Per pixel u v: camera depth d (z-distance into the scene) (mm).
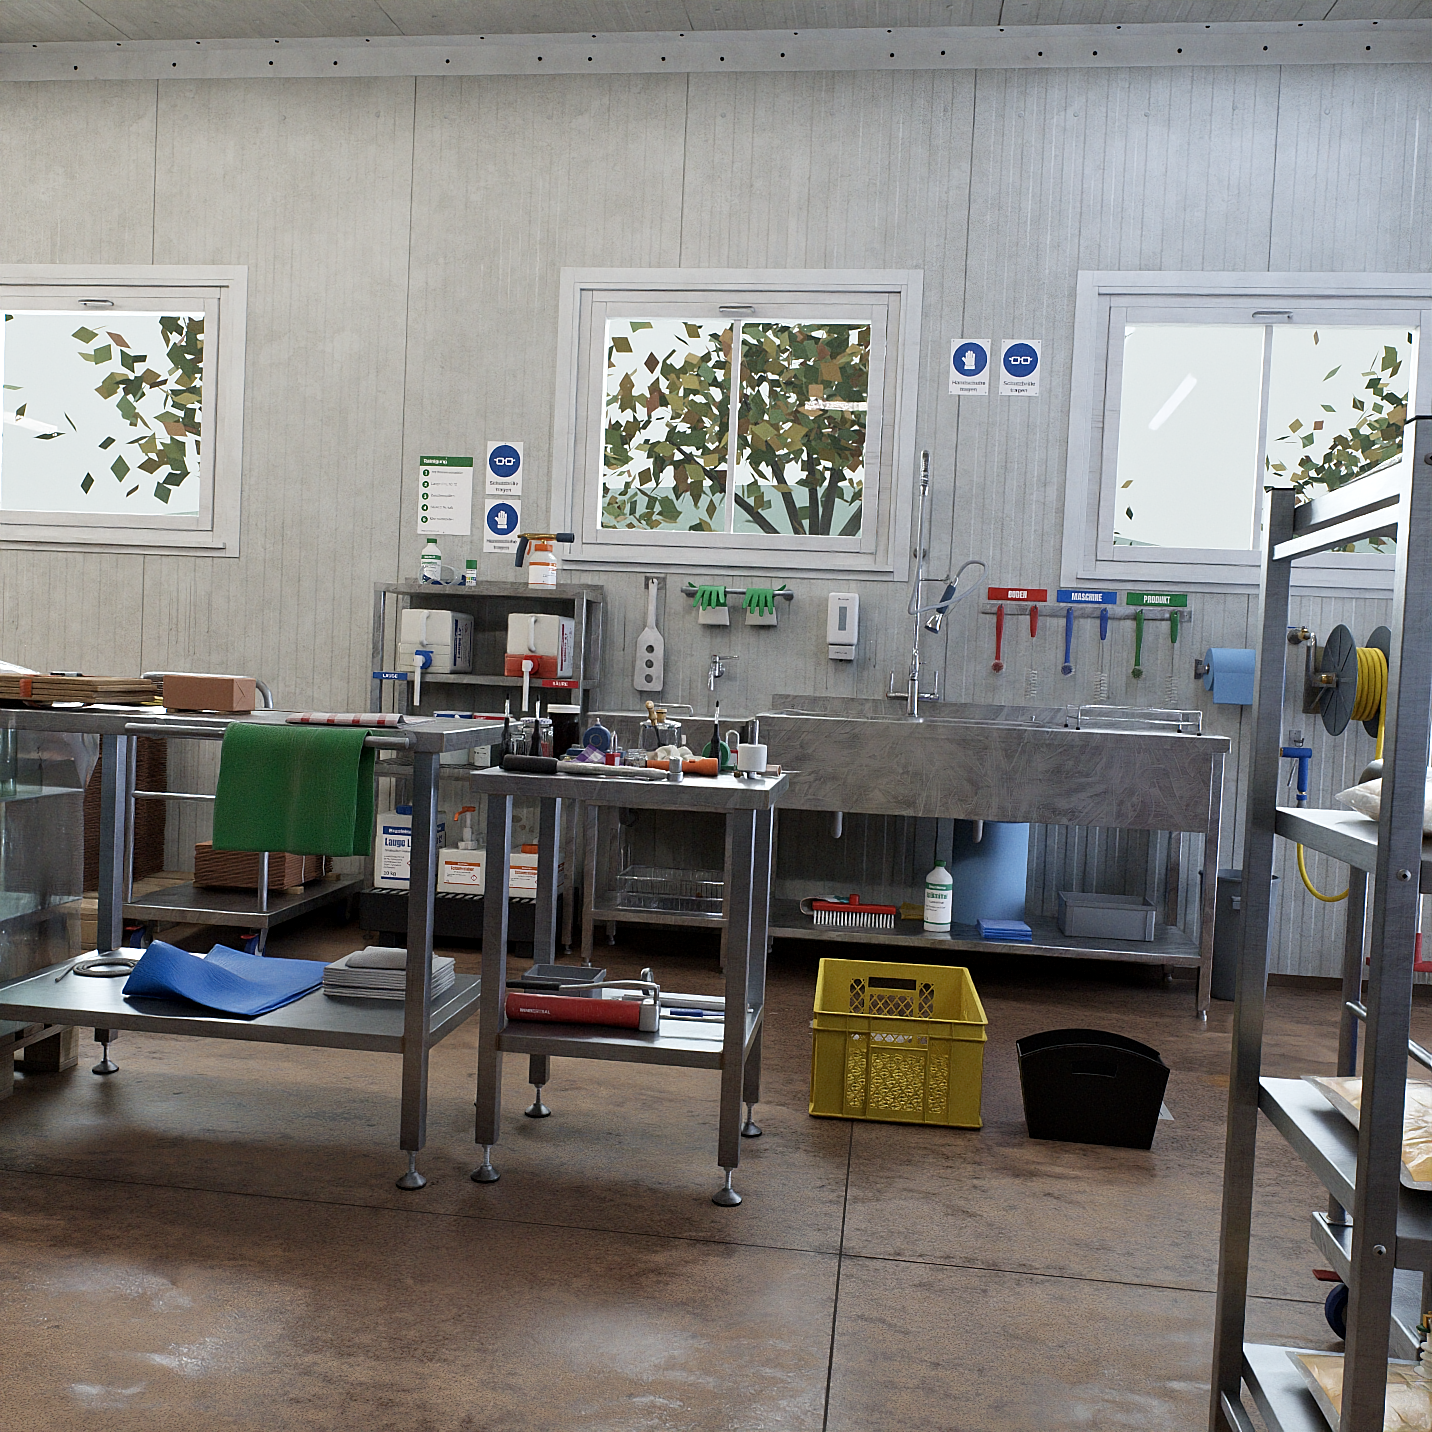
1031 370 4849
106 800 3226
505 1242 2409
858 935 4398
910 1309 2224
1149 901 4568
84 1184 2581
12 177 5346
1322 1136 1511
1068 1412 1931
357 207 5162
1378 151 4673
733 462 5028
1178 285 4768
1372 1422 1250
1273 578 1685
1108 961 4883
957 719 4873
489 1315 2139
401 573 5186
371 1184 2644
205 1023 2675
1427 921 4736
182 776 5332
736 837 2593
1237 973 1727
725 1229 2508
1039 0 4533
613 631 5084
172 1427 1794
